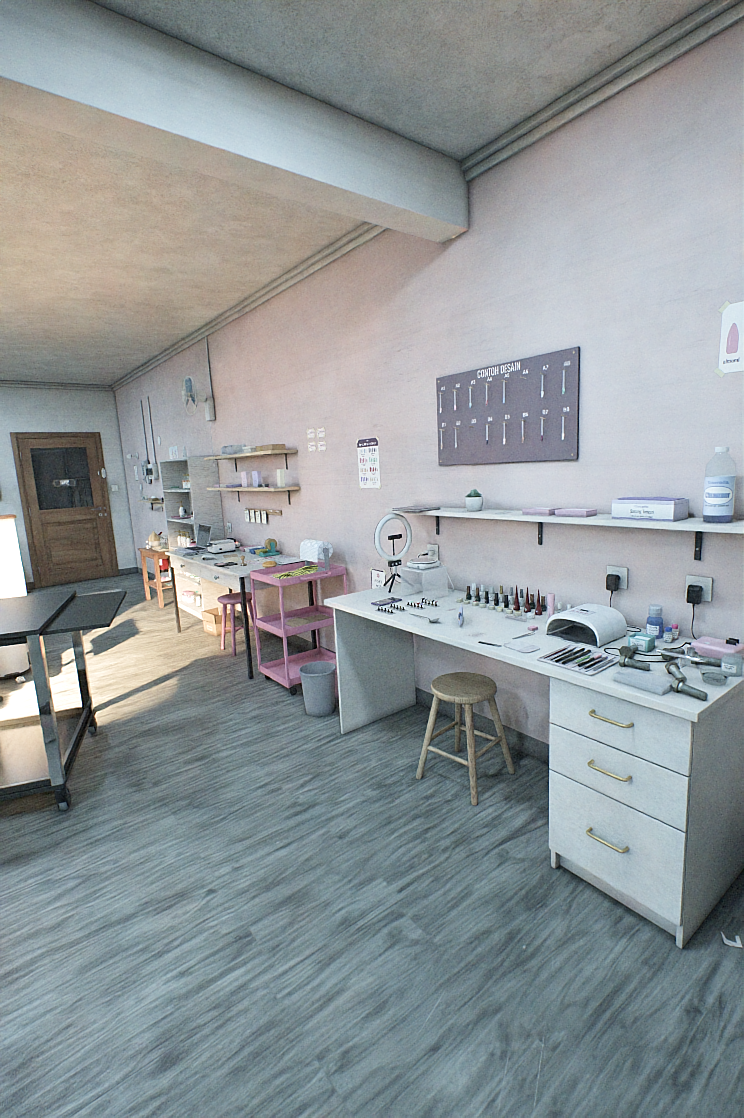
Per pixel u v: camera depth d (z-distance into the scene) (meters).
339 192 2.073
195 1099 1.254
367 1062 1.313
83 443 7.561
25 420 7.117
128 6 1.521
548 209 2.151
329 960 1.590
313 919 1.737
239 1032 1.398
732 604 1.836
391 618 2.398
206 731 3.042
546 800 2.280
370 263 3.032
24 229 2.827
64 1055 1.364
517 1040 1.345
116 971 1.589
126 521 8.017
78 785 2.568
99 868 2.013
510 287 2.341
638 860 1.617
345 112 2.017
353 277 3.166
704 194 1.728
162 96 1.632
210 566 4.005
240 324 4.377
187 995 1.505
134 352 5.730
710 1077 1.246
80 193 2.500
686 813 1.483
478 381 2.535
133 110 1.589
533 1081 1.256
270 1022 1.420
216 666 4.059
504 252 2.339
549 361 2.230
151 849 2.102
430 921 1.708
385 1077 1.279
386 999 1.465
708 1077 1.246
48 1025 1.441
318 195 2.088
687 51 1.704
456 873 1.901
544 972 1.520
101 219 2.760
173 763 2.722
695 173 1.739
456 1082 1.261
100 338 5.091
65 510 7.513
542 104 2.033
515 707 2.665
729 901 1.726
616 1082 1.245
